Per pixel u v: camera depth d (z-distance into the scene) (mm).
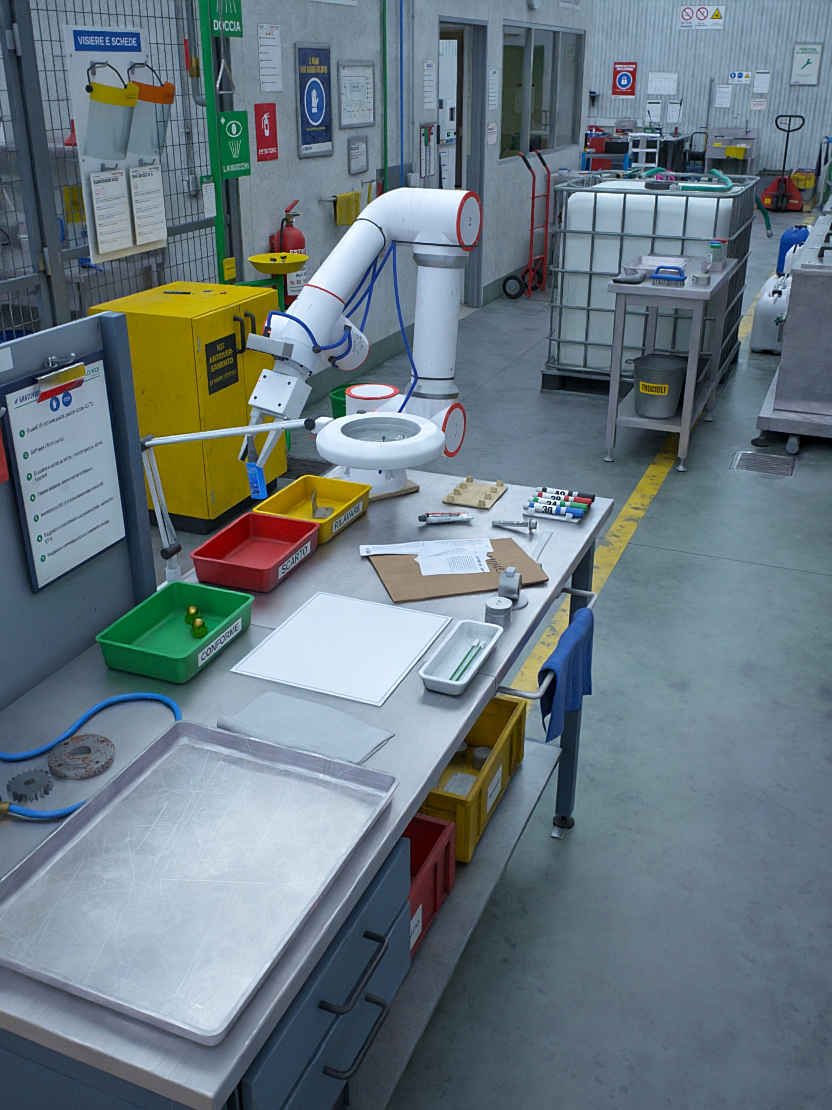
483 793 2241
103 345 1635
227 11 4480
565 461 5133
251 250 5160
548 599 1890
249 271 5175
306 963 1123
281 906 1190
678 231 5590
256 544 2093
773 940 2308
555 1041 2069
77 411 1587
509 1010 2139
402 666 1666
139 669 1638
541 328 7757
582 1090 1968
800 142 14952
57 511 1581
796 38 14467
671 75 15262
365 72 5939
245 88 4878
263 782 1397
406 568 1986
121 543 1765
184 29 4765
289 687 1616
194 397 4059
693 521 4454
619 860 2547
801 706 3161
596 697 3209
